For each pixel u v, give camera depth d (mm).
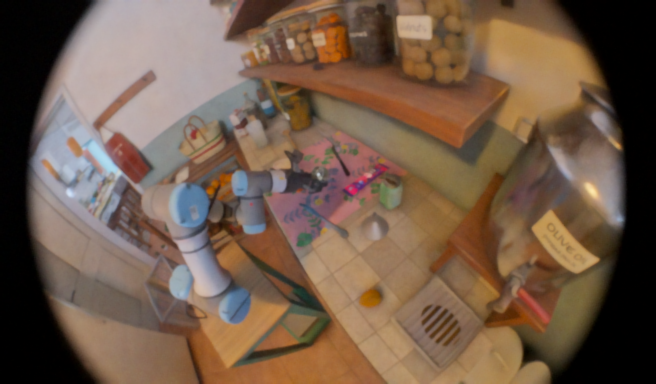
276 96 1116
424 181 617
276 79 520
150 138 997
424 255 454
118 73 582
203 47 883
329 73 347
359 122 770
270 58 698
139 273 1295
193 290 316
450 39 153
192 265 266
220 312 283
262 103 1195
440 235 477
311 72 390
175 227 237
